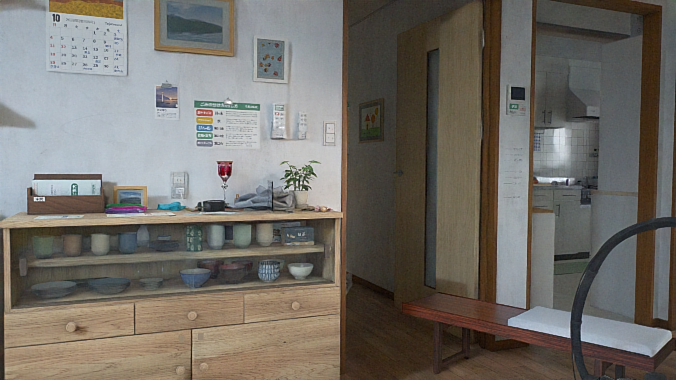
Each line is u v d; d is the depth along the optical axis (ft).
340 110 8.872
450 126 11.120
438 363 9.043
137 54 7.659
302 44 8.581
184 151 7.955
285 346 7.183
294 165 8.608
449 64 11.133
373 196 15.240
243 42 8.224
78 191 6.997
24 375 6.030
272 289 7.156
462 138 10.760
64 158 7.358
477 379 8.870
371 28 15.280
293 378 7.244
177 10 7.800
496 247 10.151
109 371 6.365
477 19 10.308
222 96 8.135
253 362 7.025
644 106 11.902
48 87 7.252
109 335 6.350
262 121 8.383
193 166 8.013
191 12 7.875
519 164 10.316
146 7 7.681
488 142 10.213
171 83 7.849
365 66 15.666
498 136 10.070
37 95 7.207
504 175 10.191
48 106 7.261
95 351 6.299
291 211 7.297
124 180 7.658
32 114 7.193
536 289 12.359
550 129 22.347
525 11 10.231
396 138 13.116
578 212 20.448
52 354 6.129
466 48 10.620
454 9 11.526
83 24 7.368
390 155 14.274
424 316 9.138
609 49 13.091
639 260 12.043
